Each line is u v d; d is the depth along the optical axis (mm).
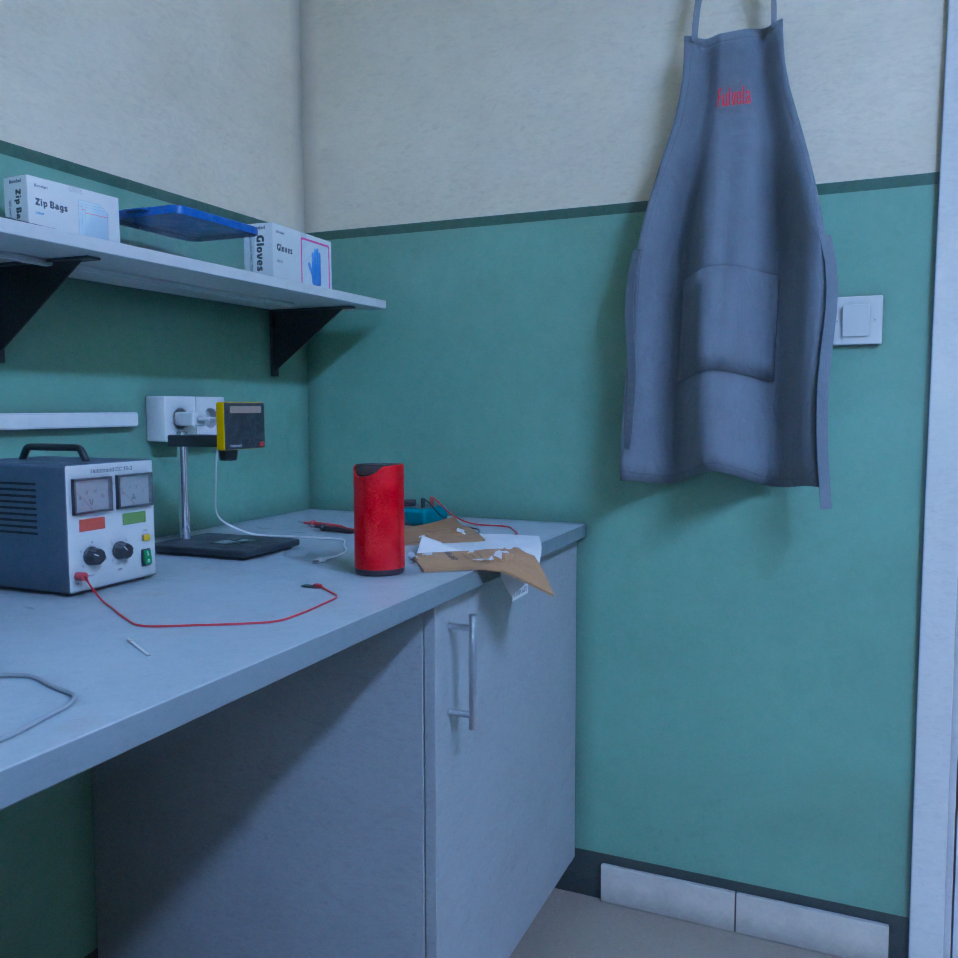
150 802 1486
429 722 1261
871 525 1622
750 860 1759
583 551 1845
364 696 1300
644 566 1796
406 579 1248
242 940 1430
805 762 1702
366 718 1301
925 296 1558
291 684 1351
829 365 1539
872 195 1578
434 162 1909
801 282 1563
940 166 1524
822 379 1541
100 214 1378
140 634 953
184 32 1684
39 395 1416
